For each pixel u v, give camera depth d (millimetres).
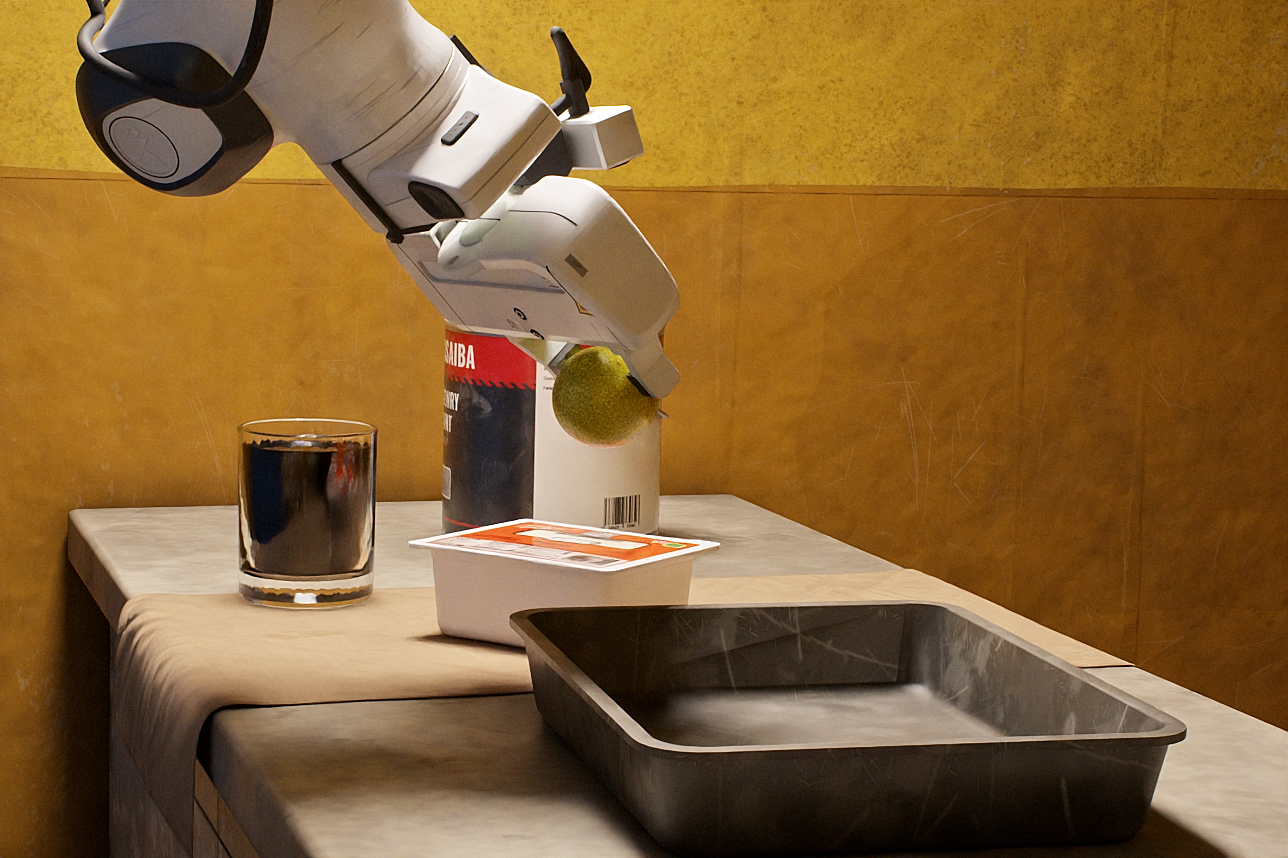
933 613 1355
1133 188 2158
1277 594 2255
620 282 1214
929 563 2145
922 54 2082
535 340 1364
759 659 1337
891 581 1696
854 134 2073
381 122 1210
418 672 1386
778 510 2096
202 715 1301
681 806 1047
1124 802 1092
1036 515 2171
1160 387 2192
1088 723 1174
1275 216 2204
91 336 1903
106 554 1725
